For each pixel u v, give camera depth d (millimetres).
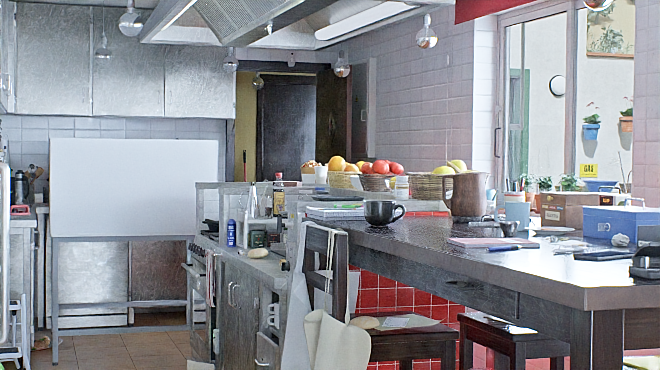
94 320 7075
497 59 5903
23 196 7071
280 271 3876
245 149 9616
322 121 8015
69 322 7020
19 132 7427
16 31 7104
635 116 4296
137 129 7705
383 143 7393
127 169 5916
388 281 3668
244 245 4773
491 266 2076
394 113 7168
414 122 6791
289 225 3603
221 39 6047
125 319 7145
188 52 7482
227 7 5389
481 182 3292
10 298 5617
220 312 4902
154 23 5272
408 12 4749
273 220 4815
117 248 7085
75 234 5842
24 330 5326
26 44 7110
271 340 3840
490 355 3740
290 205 3630
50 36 7160
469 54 5934
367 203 3115
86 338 6694
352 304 3411
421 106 6672
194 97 7508
